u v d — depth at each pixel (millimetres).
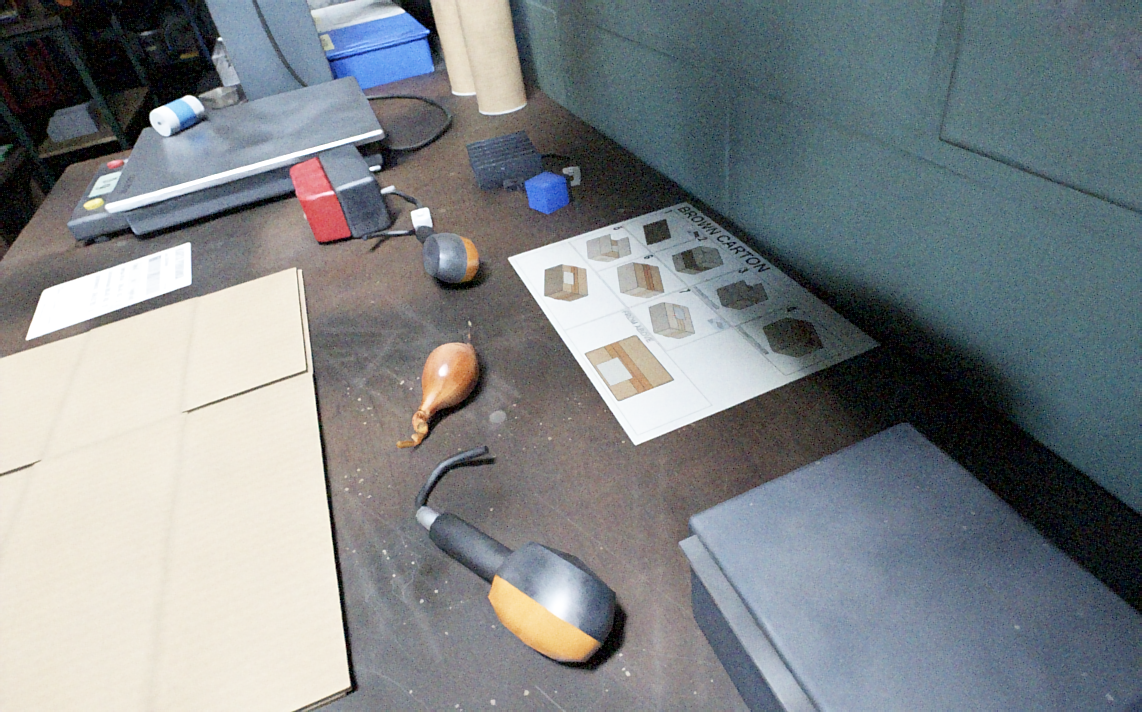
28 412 498
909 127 373
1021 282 337
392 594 338
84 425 475
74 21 3458
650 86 654
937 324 402
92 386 514
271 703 293
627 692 283
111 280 677
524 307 529
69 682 314
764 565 239
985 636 208
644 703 278
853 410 393
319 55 1058
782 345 448
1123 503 324
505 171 712
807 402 404
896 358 423
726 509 260
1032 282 331
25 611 351
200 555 365
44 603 353
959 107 335
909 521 244
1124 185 273
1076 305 312
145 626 333
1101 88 269
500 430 422
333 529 377
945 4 325
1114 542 304
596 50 749
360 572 351
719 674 284
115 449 448
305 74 1066
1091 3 262
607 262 564
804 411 398
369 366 496
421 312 544
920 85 355
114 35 5609
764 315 477
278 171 758
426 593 335
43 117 5378
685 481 369
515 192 705
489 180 713
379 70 1194
